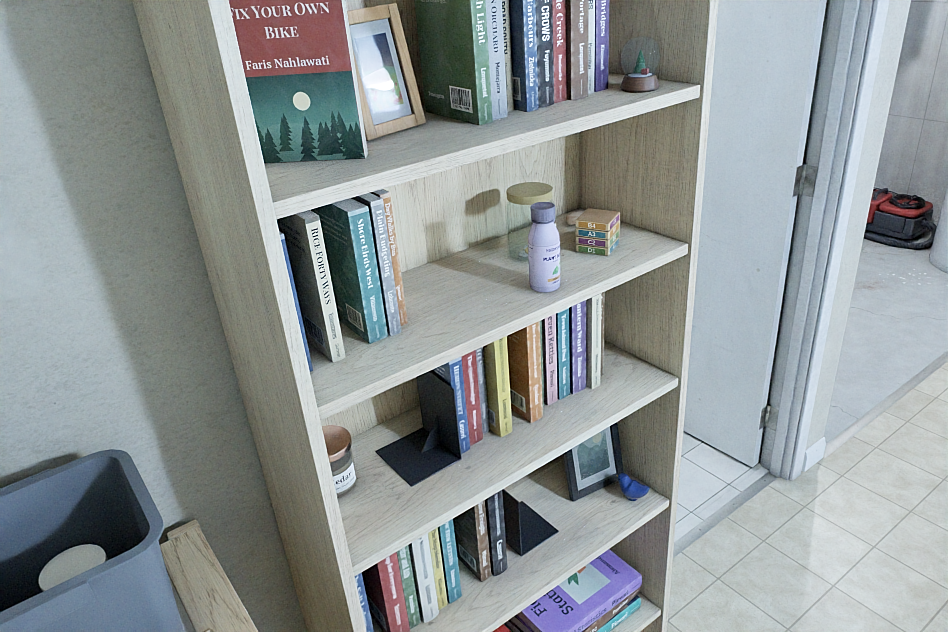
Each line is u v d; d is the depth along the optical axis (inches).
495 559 49.65
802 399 91.11
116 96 33.05
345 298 37.82
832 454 101.38
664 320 49.52
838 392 113.98
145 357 38.10
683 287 47.07
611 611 59.05
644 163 46.15
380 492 42.19
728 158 85.33
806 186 80.59
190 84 28.60
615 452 57.08
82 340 35.87
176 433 40.70
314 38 29.94
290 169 31.69
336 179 29.85
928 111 157.14
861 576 82.85
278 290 28.99
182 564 38.90
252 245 29.27
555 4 37.02
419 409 49.24
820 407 95.52
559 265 40.58
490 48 35.34
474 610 48.00
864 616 78.22
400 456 44.81
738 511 93.17
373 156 32.56
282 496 41.89
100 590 29.12
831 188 78.33
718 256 91.46
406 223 43.82
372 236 35.05
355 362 35.72
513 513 50.39
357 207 34.28
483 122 36.25
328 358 36.20
